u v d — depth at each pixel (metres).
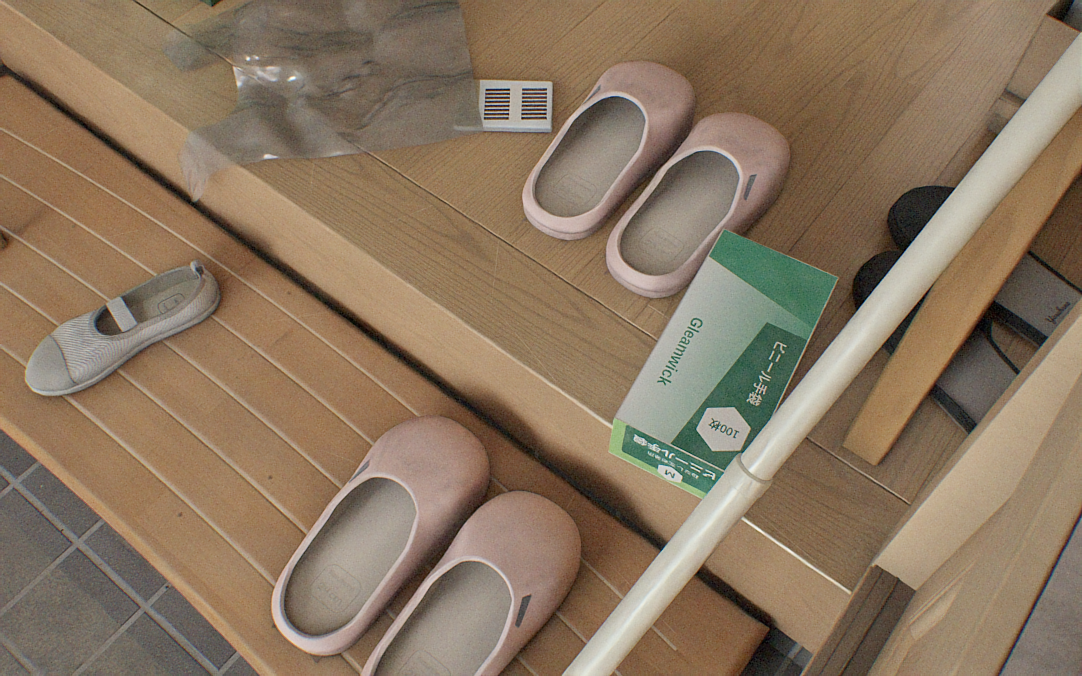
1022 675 0.191
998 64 1.203
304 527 1.001
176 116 1.120
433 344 1.063
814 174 1.097
